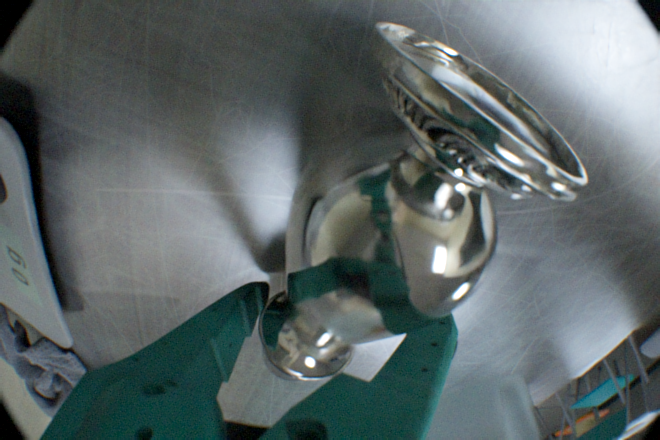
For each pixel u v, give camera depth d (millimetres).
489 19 65
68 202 108
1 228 98
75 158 96
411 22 68
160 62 76
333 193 58
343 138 66
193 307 139
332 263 59
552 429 2933
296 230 66
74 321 171
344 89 80
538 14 61
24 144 91
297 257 67
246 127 88
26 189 85
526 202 95
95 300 149
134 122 87
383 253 55
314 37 72
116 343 177
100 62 75
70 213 112
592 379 2067
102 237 118
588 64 65
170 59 76
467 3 63
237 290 106
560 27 61
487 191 60
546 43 65
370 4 66
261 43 74
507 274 114
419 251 54
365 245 55
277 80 80
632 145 77
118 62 75
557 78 70
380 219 55
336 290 62
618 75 64
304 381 172
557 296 121
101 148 93
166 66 77
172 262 123
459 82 69
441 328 84
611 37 58
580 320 132
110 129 89
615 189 88
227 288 128
